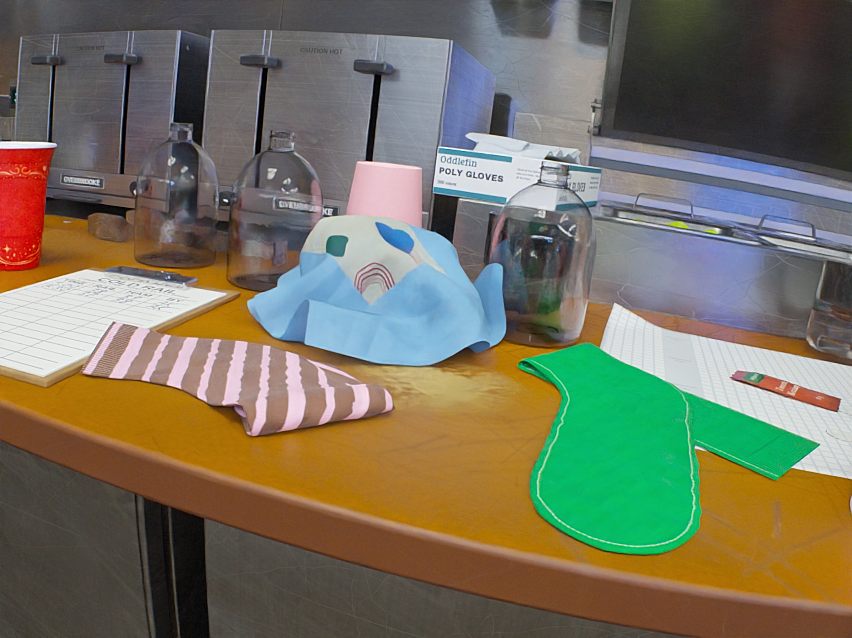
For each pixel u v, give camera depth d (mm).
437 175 693
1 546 356
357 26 1057
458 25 1015
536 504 258
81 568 337
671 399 388
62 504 328
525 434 328
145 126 781
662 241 632
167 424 289
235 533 296
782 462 315
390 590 280
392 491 259
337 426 312
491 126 1039
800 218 901
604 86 765
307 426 302
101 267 563
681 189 940
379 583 280
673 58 762
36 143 542
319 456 280
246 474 257
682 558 229
